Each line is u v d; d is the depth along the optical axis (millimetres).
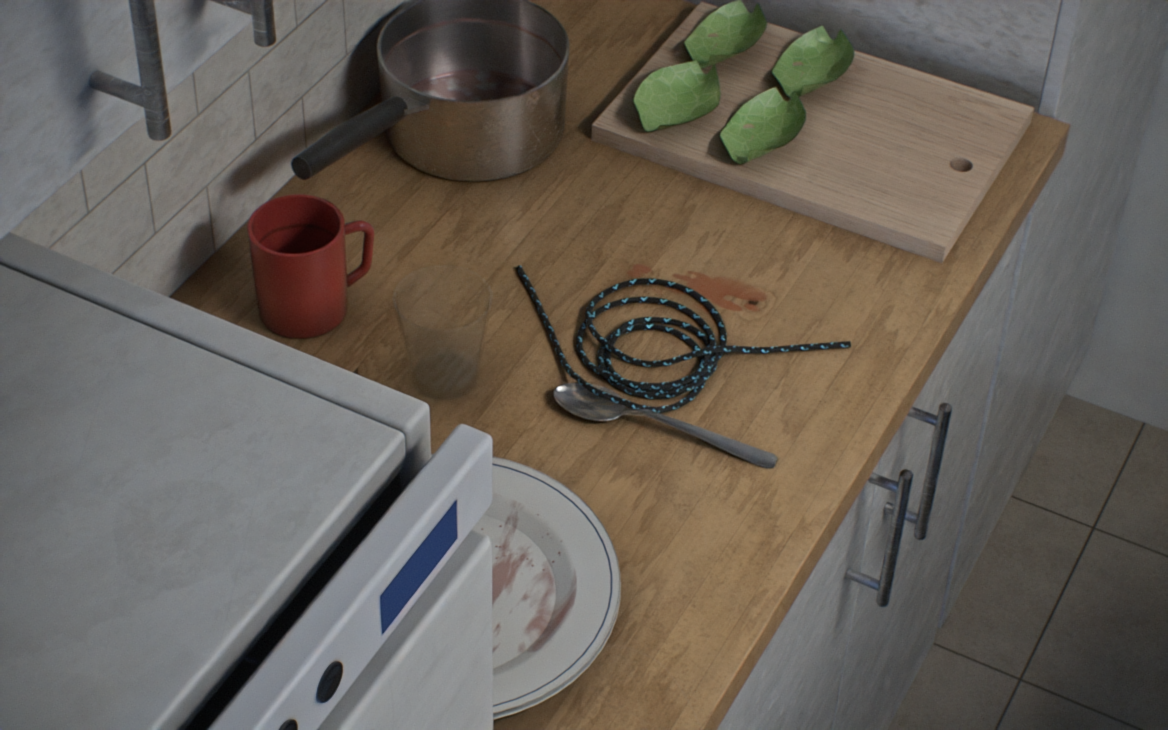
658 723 1519
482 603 1182
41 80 1021
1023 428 2662
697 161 1964
